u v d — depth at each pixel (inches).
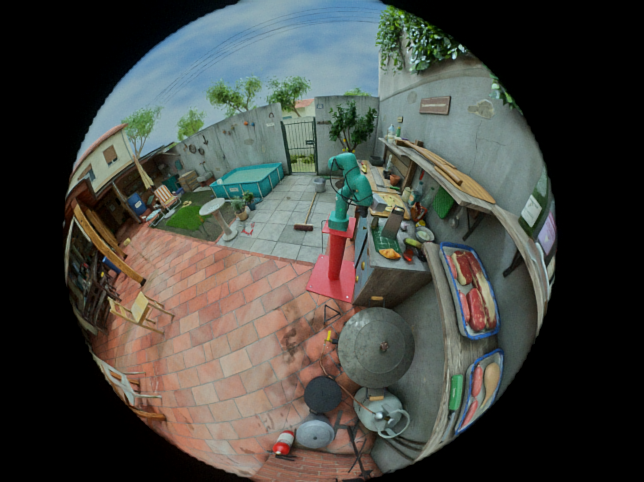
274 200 116.42
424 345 23.11
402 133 48.05
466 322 9.22
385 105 65.44
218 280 65.46
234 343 44.00
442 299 12.84
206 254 79.29
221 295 59.37
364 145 111.98
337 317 50.26
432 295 26.68
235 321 50.64
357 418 22.61
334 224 36.26
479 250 14.57
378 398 14.84
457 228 21.13
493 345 5.61
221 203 73.20
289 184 137.08
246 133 124.19
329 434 15.83
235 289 61.62
